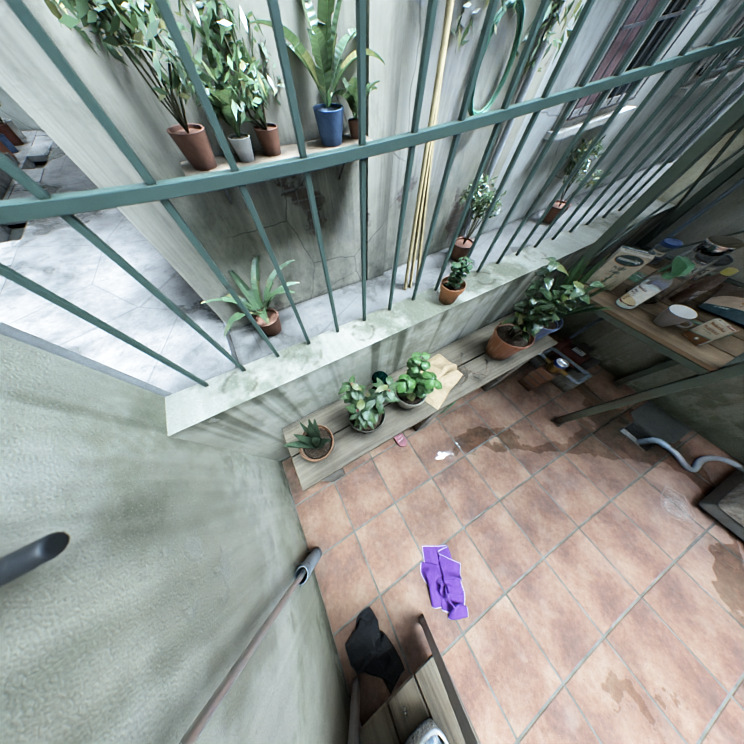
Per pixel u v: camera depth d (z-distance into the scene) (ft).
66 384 1.546
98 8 2.602
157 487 1.793
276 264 1.700
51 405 1.415
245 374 2.462
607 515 4.342
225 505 2.448
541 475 4.670
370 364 3.117
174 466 2.037
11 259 8.720
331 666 3.164
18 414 1.268
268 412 2.738
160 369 6.155
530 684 3.368
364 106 1.271
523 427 5.180
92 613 1.192
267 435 3.298
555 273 3.902
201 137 3.688
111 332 1.541
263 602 2.373
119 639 1.246
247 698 1.793
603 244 3.293
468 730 2.085
